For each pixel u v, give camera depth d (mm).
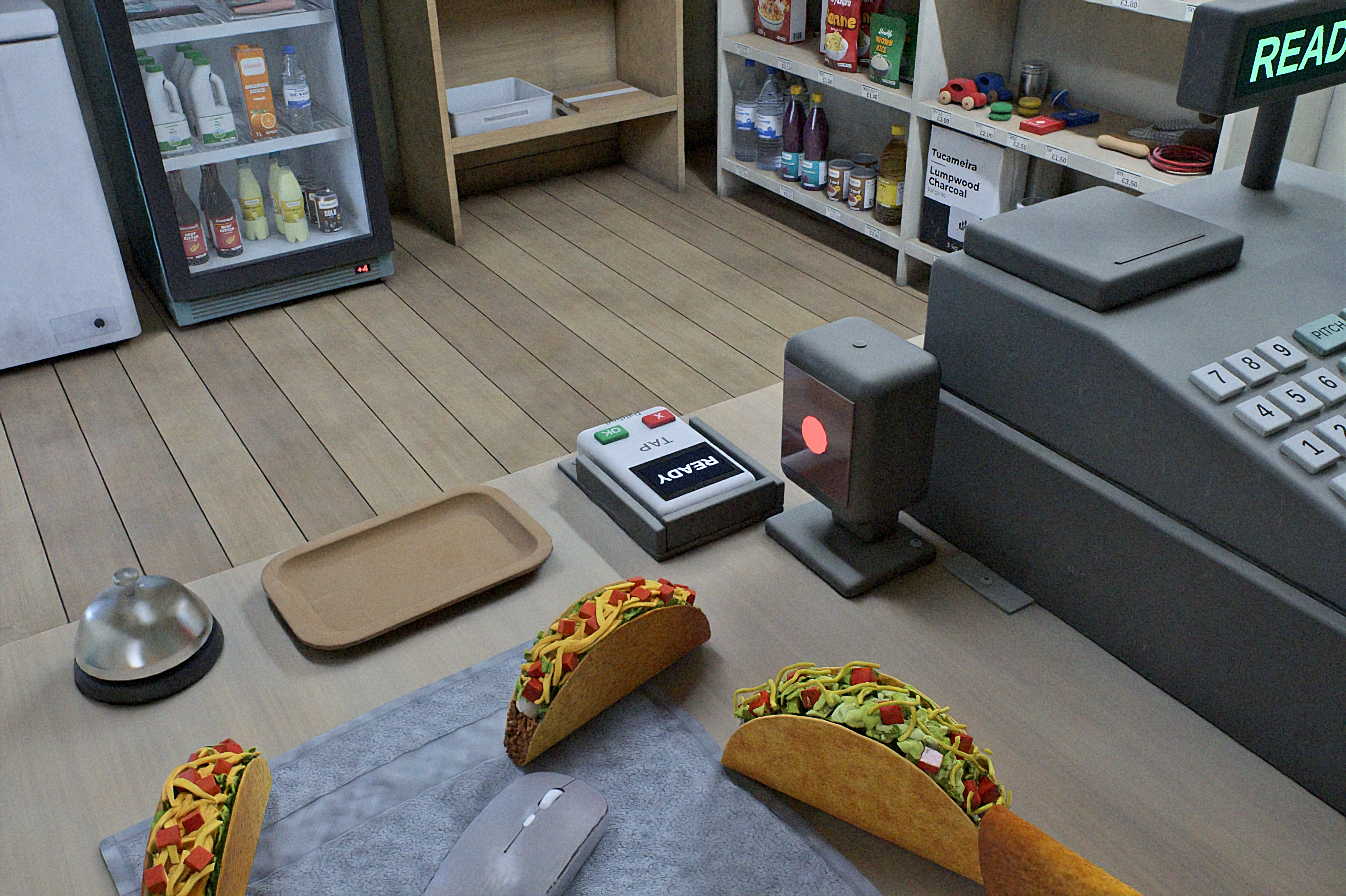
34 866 585
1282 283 705
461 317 3253
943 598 748
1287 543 588
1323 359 654
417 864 577
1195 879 567
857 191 3451
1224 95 743
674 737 646
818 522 799
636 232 3760
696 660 703
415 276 3495
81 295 2971
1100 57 2983
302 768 631
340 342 3136
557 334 3154
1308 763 605
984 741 644
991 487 744
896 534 786
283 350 3102
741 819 597
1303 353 648
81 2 2906
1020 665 695
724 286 3398
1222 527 618
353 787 619
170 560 2337
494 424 2762
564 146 4179
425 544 799
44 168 2803
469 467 2606
